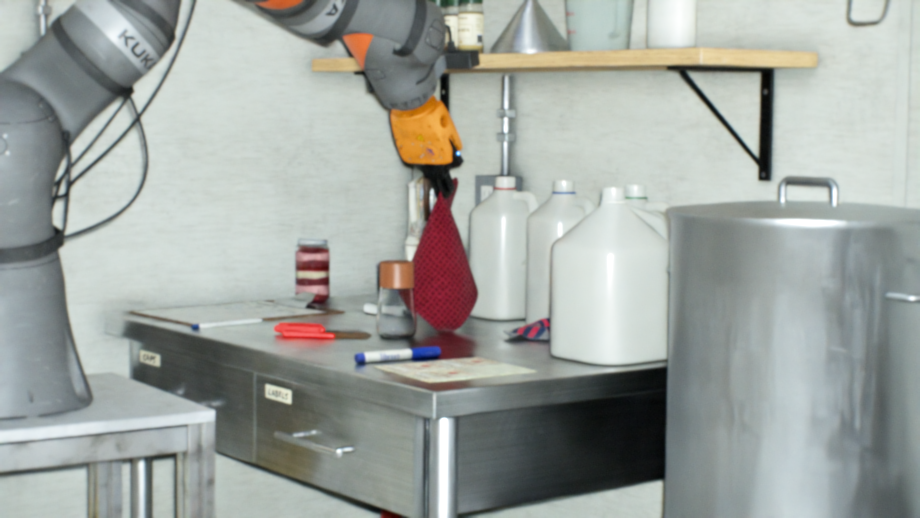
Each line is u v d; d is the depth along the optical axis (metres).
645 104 2.861
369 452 2.366
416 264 2.799
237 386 2.660
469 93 3.253
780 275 2.070
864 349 2.069
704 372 2.146
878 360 2.075
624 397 2.501
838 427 2.074
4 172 2.194
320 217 3.292
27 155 2.207
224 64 3.139
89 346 3.020
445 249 2.791
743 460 2.110
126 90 2.317
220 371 2.702
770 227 2.066
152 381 2.898
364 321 2.908
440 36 2.616
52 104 2.317
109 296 3.035
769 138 2.630
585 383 2.358
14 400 2.223
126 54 2.269
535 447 2.404
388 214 3.389
